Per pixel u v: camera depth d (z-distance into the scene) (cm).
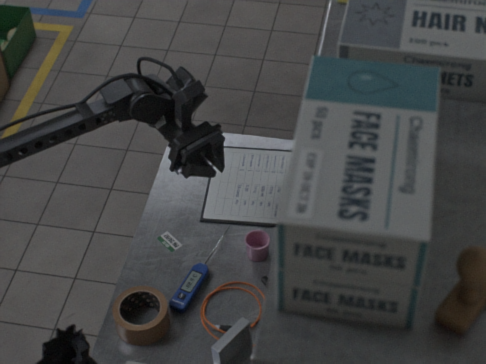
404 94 81.0
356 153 75.9
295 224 70.6
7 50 351.6
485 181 89.6
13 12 372.0
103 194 313.7
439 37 96.4
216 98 347.7
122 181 317.8
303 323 78.3
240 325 154.0
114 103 155.0
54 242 298.9
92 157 326.8
